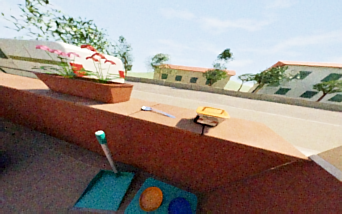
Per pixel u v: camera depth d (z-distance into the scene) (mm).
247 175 405
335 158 223
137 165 758
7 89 625
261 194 324
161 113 446
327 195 204
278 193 283
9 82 648
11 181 615
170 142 430
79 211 525
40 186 609
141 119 364
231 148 339
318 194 216
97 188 636
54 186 618
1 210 494
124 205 572
